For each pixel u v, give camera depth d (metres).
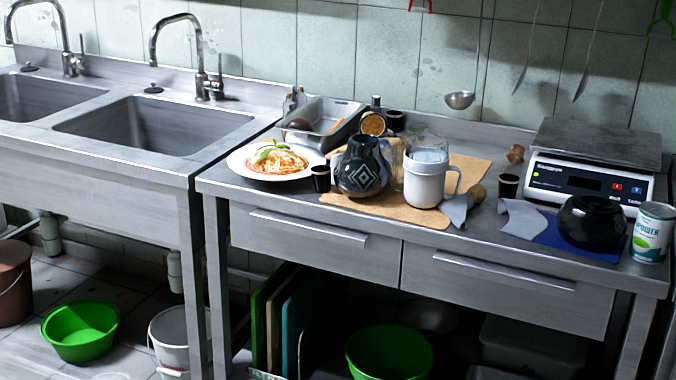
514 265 1.438
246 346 2.111
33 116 2.523
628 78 1.765
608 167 1.606
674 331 1.354
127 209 1.847
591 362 2.090
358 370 1.848
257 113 2.140
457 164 1.805
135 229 1.865
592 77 1.800
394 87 2.038
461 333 2.204
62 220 2.524
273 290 1.986
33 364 2.299
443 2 1.880
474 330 2.221
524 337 1.993
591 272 1.364
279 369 2.013
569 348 1.952
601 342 2.094
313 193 1.623
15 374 2.250
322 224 1.590
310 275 1.988
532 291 1.445
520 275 1.413
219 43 2.225
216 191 1.675
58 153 1.849
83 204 1.911
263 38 2.152
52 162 1.894
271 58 2.169
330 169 1.605
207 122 2.211
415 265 1.538
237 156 1.720
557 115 1.876
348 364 2.049
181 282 2.307
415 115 2.016
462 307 2.248
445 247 1.477
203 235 1.850
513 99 1.908
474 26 1.872
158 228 1.828
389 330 2.043
